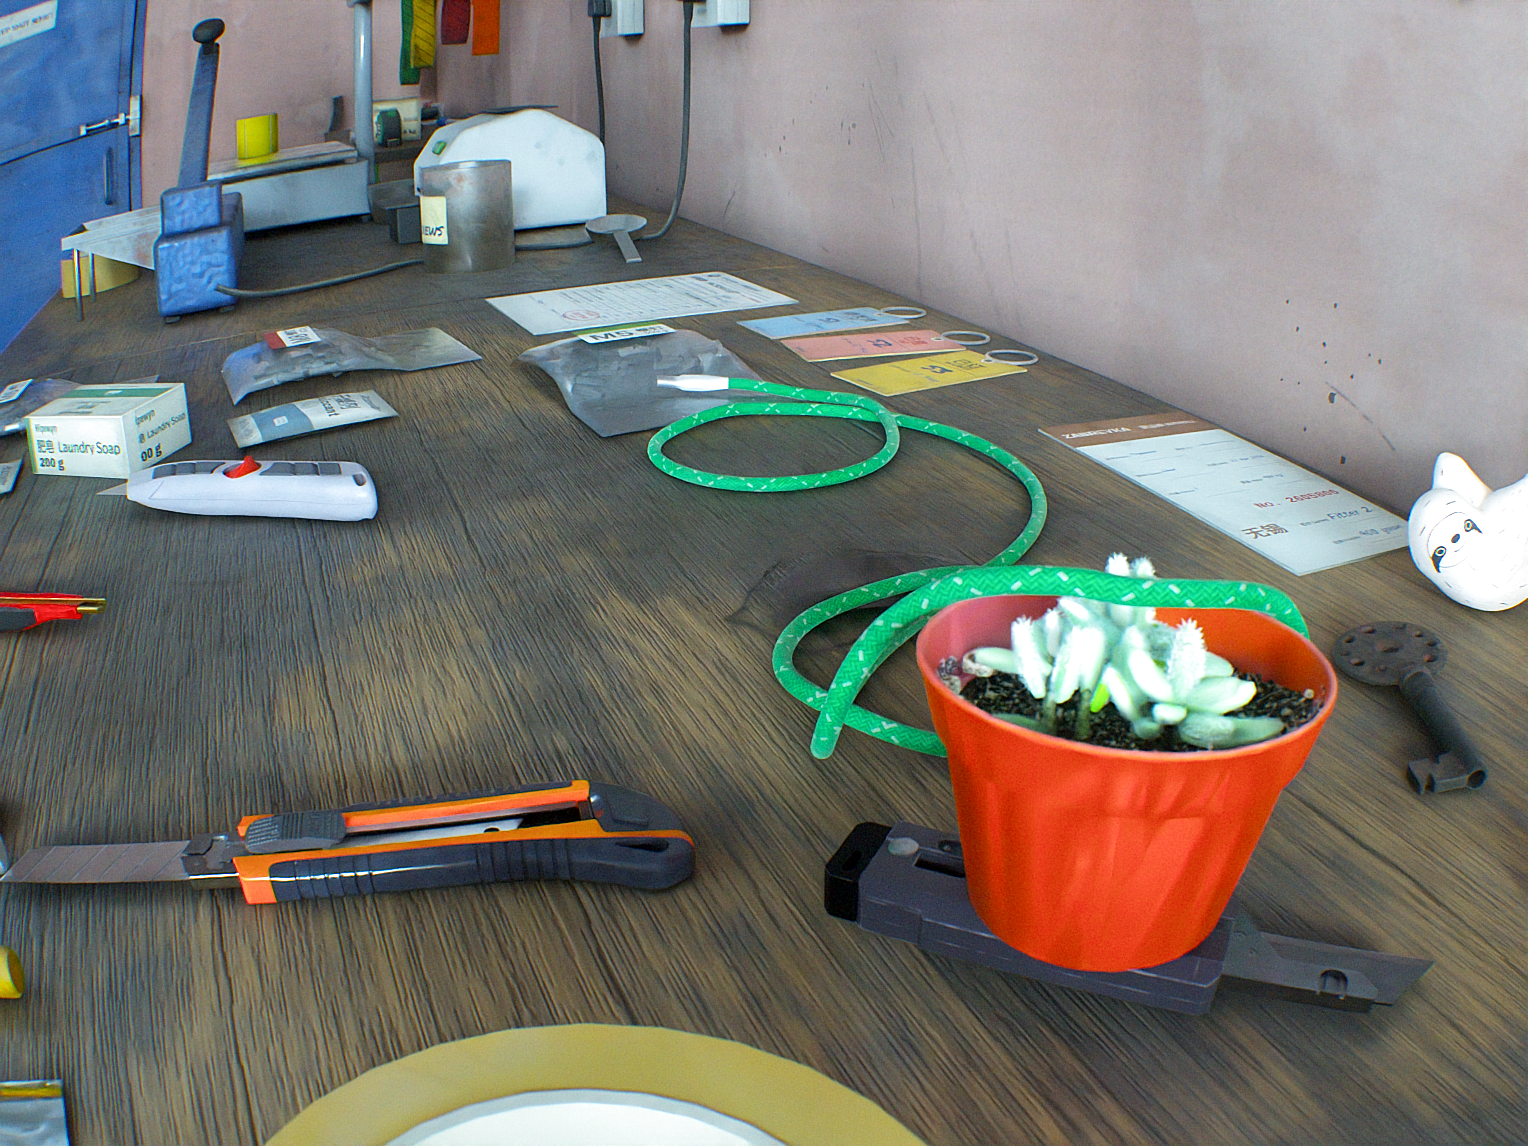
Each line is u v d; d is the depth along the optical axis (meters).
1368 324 0.534
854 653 0.287
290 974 0.258
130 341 0.923
